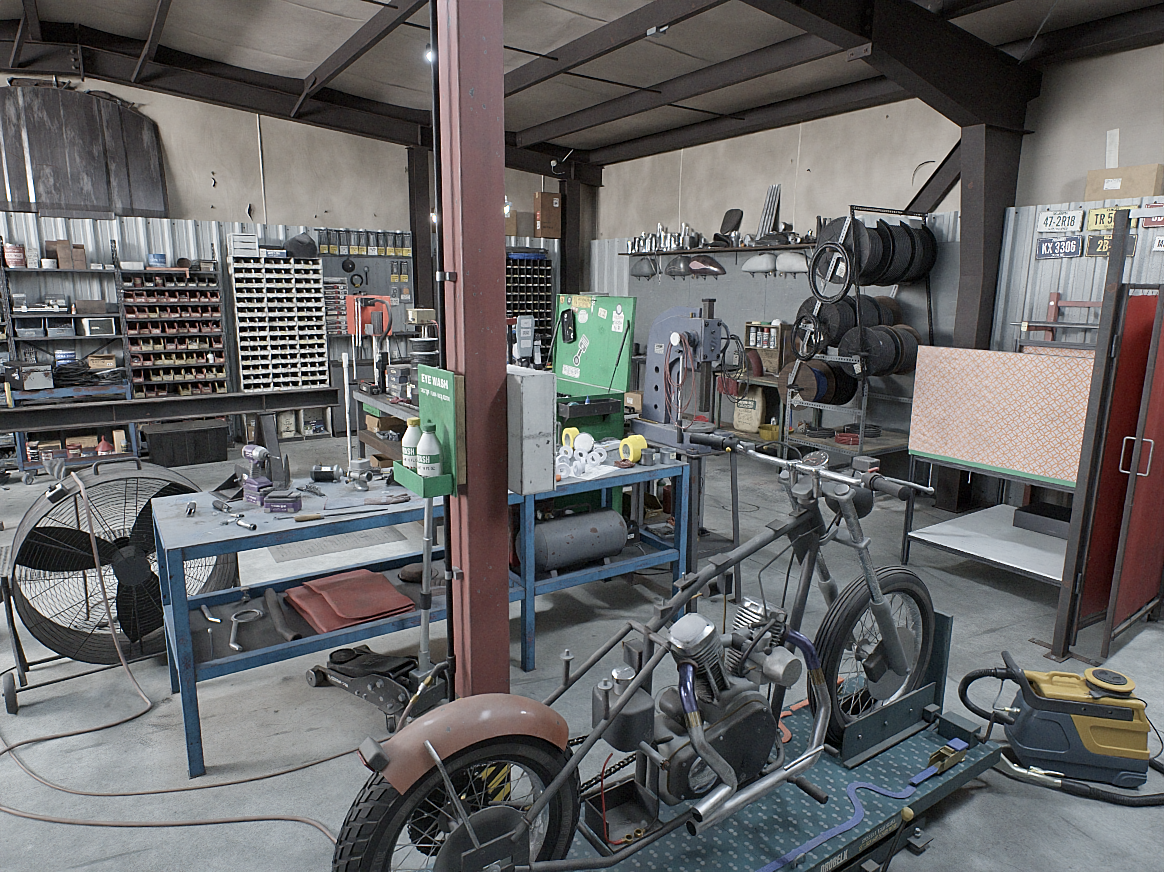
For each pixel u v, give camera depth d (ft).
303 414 27.780
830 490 7.301
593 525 12.091
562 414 13.764
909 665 8.692
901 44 15.794
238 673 11.303
